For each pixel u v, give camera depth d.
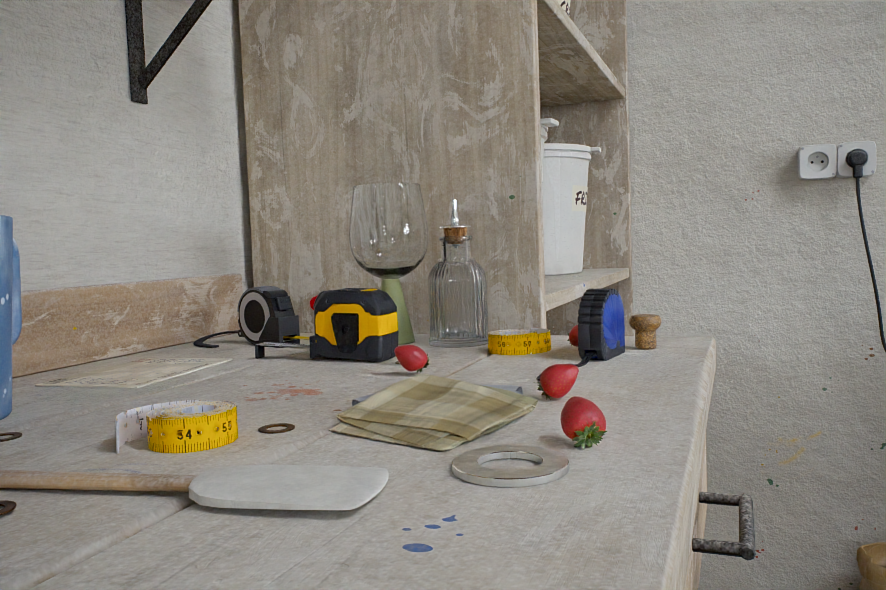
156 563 0.264
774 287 1.617
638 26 1.683
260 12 1.023
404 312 0.832
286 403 0.532
